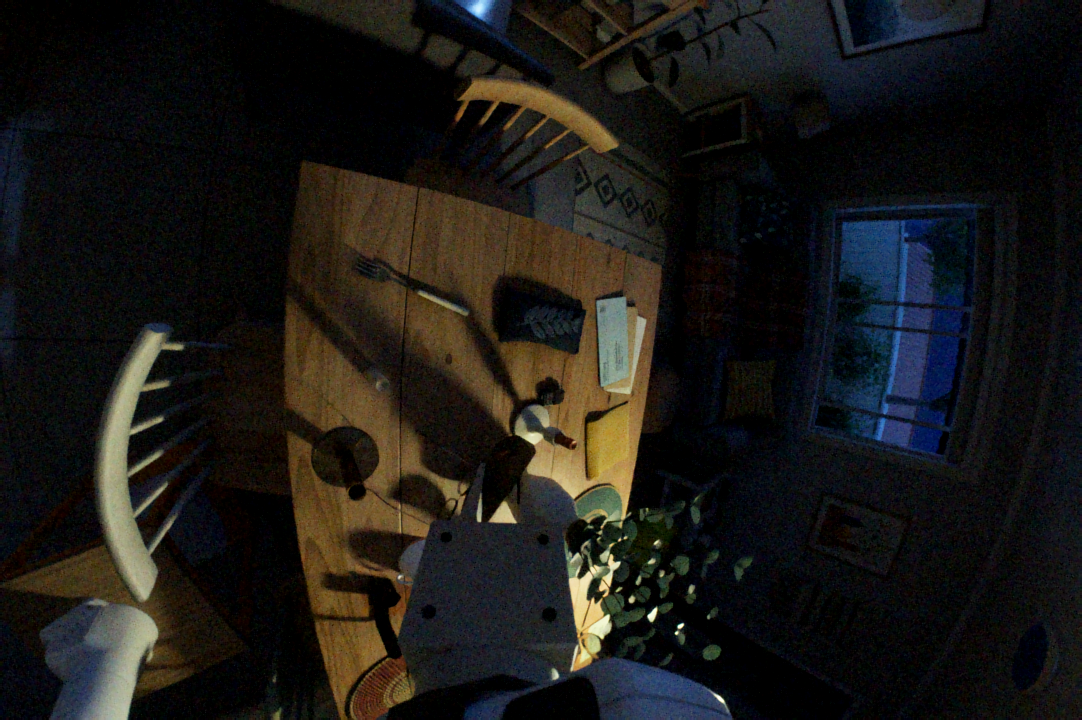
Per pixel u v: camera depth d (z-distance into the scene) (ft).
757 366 7.050
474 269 1.912
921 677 4.320
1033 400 3.669
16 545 1.467
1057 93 2.499
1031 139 3.307
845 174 6.496
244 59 1.710
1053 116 2.847
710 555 1.336
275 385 2.082
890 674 4.856
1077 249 2.771
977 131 4.107
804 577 6.984
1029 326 3.753
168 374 2.493
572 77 5.067
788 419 7.034
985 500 4.193
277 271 3.061
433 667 0.334
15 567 0.862
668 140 7.054
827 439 6.959
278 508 3.296
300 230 1.319
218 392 1.841
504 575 0.464
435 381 1.860
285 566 2.440
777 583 7.481
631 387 3.037
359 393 1.600
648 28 3.962
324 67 1.919
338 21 1.508
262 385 2.025
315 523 1.507
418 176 2.510
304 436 1.447
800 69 4.908
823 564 6.676
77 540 1.893
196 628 1.430
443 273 1.798
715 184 6.737
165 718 2.240
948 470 4.831
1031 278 3.684
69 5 1.148
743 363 7.061
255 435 2.020
